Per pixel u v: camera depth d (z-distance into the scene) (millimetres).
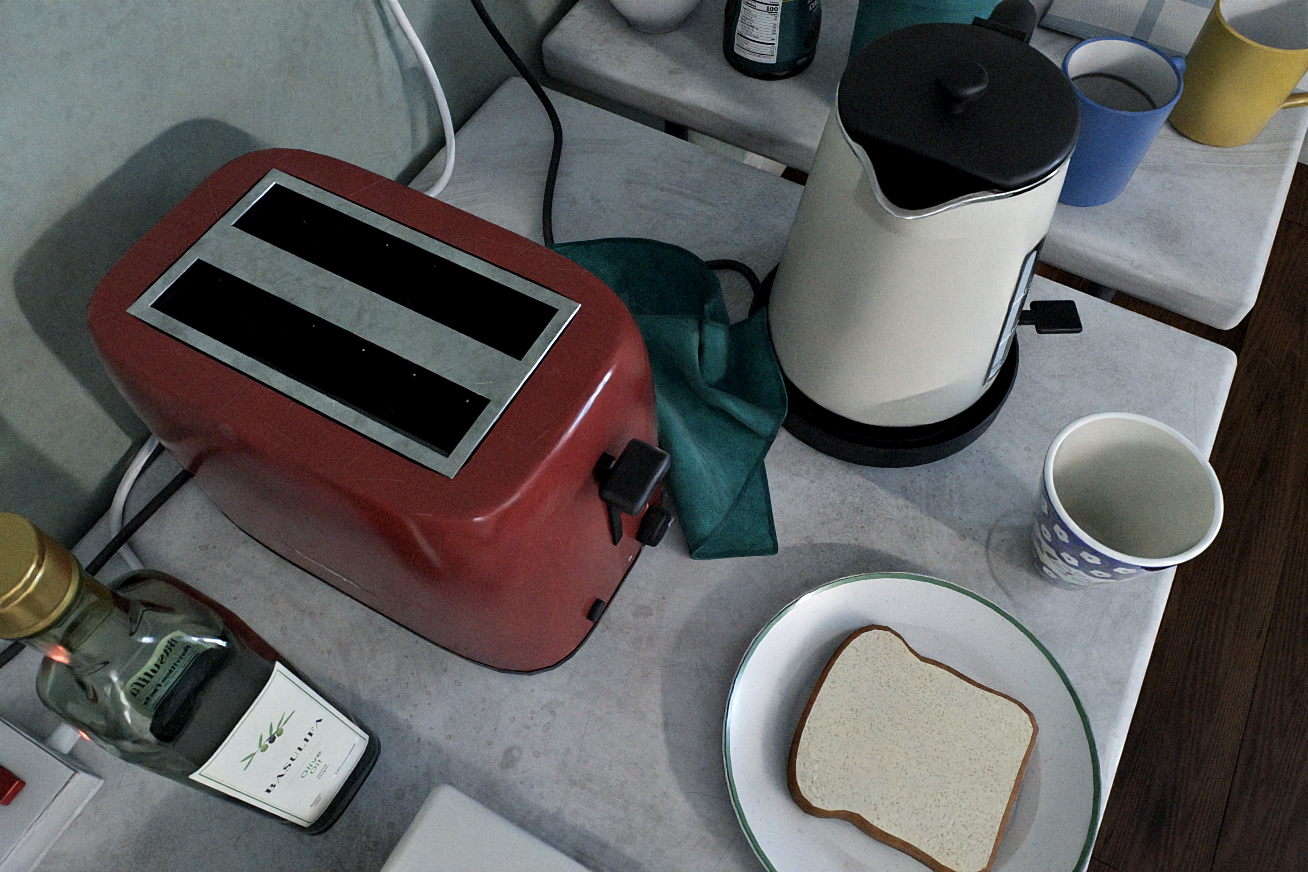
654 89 798
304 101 628
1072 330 613
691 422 616
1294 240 1667
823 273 521
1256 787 1212
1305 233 1675
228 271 446
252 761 389
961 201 438
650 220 715
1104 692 536
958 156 443
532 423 405
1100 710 531
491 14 772
